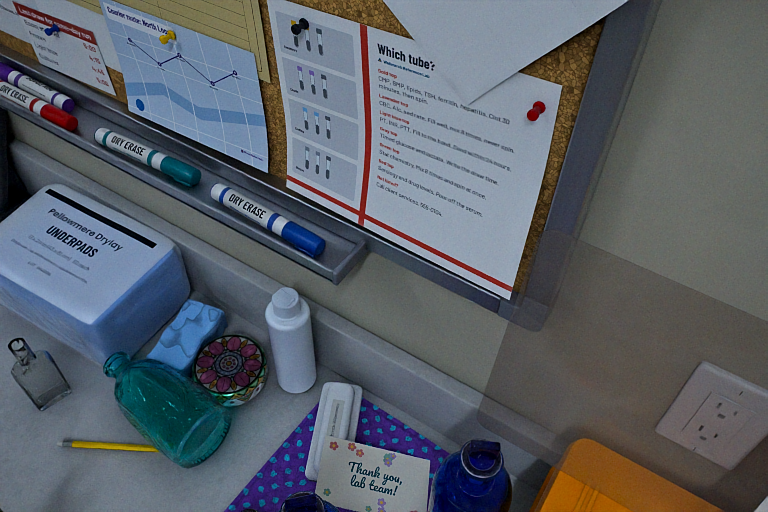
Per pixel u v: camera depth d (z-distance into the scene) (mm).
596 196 484
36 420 815
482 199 519
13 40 787
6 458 783
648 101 416
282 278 828
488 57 439
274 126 618
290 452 792
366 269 712
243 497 756
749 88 378
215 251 866
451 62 459
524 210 501
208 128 666
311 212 648
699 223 452
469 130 491
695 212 448
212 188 665
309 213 651
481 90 460
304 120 587
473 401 734
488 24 425
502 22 418
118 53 676
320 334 821
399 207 572
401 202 568
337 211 618
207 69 612
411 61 480
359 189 590
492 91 458
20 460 782
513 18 411
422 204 556
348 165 585
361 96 530
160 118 698
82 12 669
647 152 439
